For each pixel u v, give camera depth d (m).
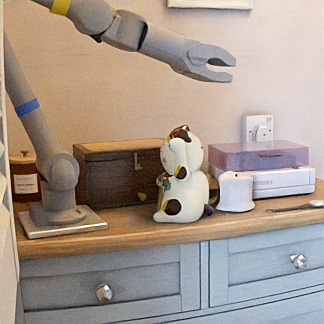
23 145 1.251
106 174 1.047
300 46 1.463
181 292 0.925
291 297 1.010
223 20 1.381
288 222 0.958
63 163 0.880
